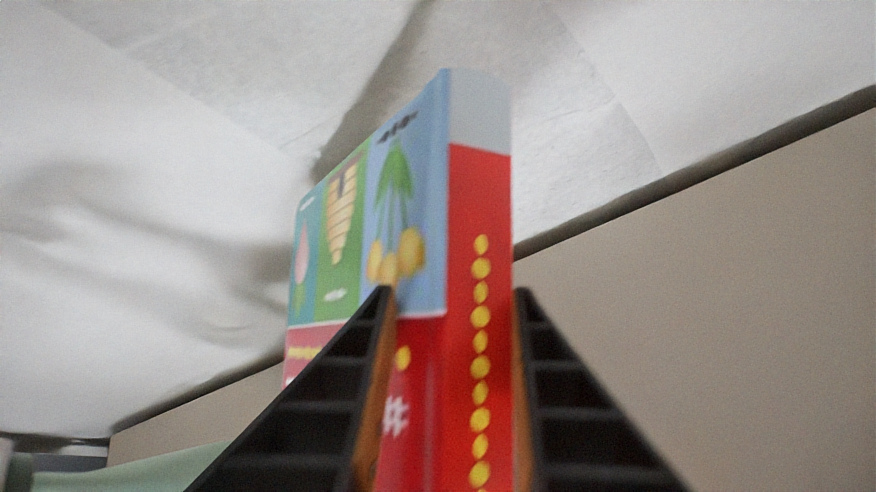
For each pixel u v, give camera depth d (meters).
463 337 0.140
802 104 0.306
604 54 0.253
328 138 0.272
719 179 0.325
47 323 0.394
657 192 0.363
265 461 0.105
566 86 0.266
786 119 0.316
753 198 0.310
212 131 0.257
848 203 0.283
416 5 0.215
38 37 0.204
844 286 0.271
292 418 0.117
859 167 0.286
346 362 0.127
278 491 0.109
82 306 0.380
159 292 0.379
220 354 0.491
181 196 0.295
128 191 0.285
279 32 0.216
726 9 0.241
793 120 0.318
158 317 0.411
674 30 0.247
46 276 0.342
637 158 0.327
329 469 0.103
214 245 0.340
